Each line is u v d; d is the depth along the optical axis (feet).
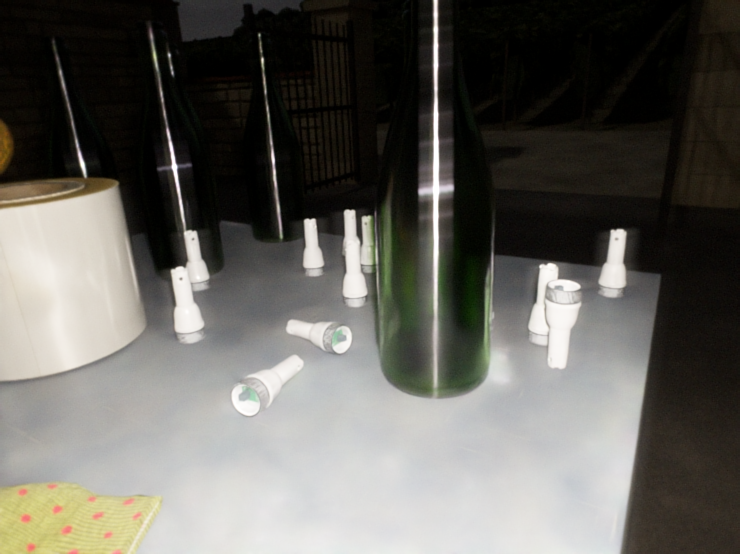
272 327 1.662
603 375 1.311
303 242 2.590
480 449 1.064
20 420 1.230
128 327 1.578
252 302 1.869
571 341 1.489
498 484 0.969
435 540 0.855
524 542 0.844
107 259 1.480
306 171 19.386
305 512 0.924
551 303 1.284
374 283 2.001
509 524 0.880
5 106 16.721
